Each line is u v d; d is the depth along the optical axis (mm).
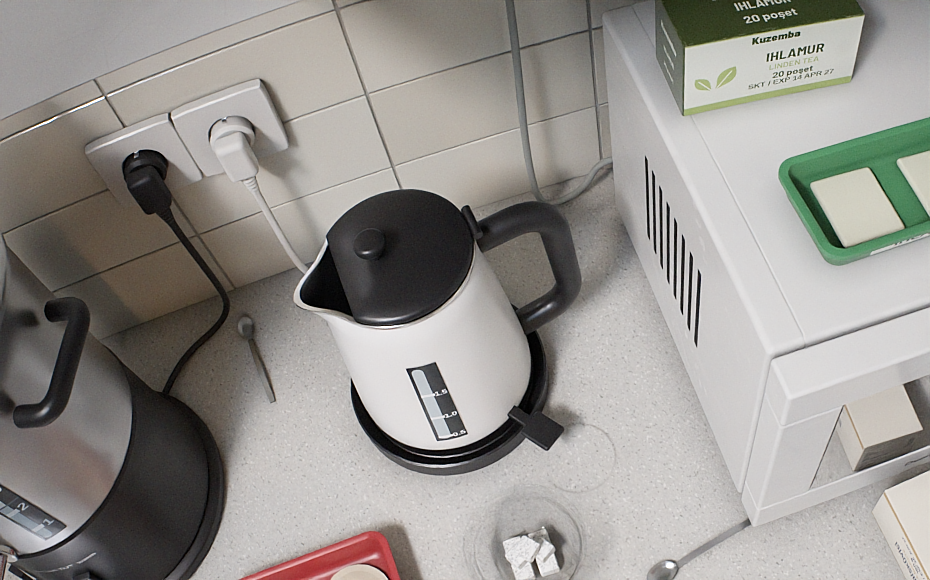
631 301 897
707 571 781
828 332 572
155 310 889
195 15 287
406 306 643
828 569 779
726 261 596
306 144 782
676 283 764
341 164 821
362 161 828
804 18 597
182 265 850
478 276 682
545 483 818
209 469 807
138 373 873
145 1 273
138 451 684
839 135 640
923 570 726
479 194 931
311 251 910
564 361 870
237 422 848
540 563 771
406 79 762
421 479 821
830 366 563
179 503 749
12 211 697
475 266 675
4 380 515
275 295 909
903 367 576
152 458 705
